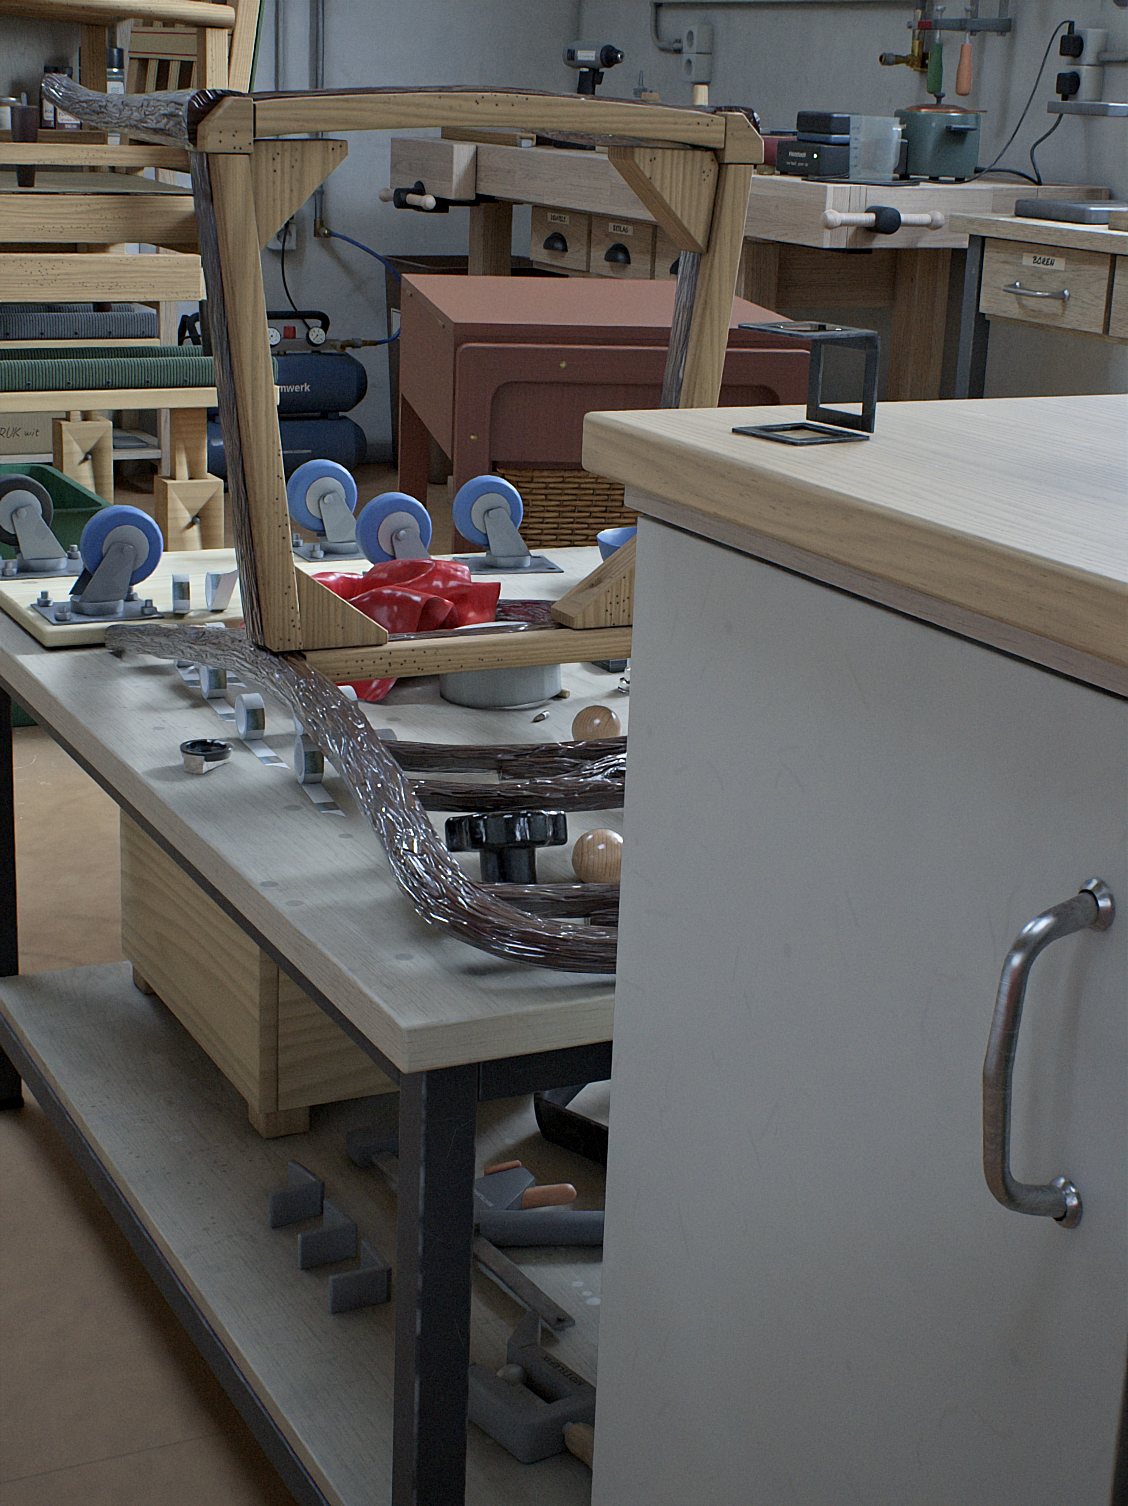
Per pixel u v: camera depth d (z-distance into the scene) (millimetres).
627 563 1872
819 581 1095
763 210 4386
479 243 5719
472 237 5751
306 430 6010
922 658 1018
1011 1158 994
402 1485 1462
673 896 1241
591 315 2812
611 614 1864
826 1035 1117
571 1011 1377
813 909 1117
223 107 1616
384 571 2137
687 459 1124
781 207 4330
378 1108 2164
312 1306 1818
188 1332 1864
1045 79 4673
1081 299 3769
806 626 1100
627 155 1778
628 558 1877
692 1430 1277
